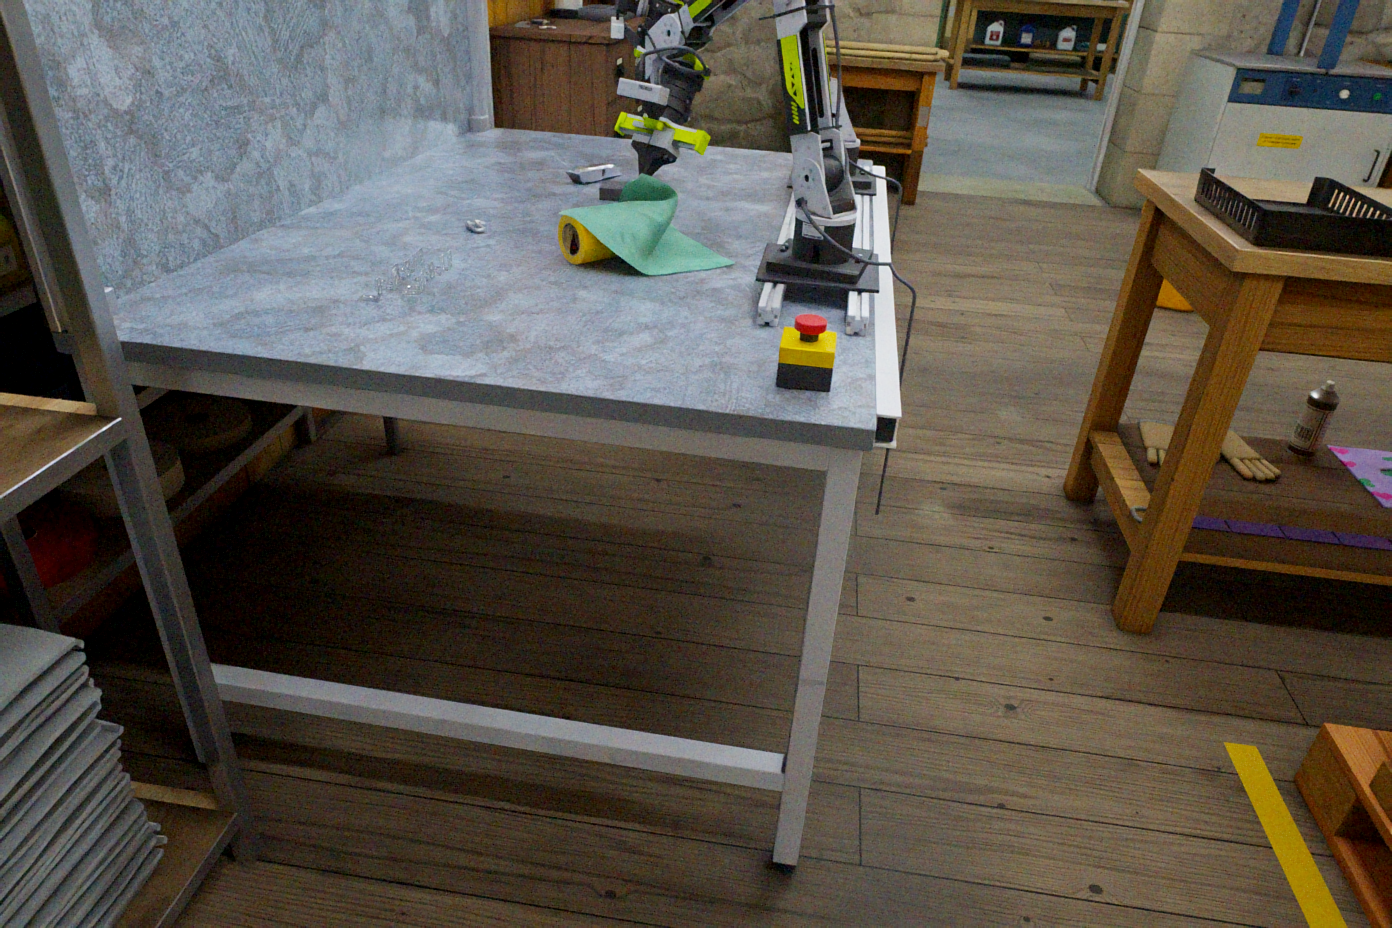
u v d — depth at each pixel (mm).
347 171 1834
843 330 1322
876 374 1201
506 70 3684
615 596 2058
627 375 1151
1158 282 2206
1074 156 6790
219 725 1304
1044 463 2697
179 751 1619
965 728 1766
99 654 1816
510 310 1321
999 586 2166
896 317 3683
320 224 1631
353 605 1984
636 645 1921
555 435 1141
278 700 1464
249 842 1418
